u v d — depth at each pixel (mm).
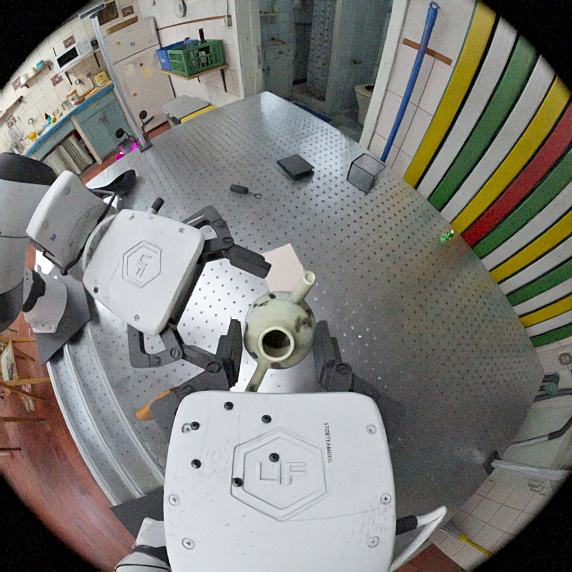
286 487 65
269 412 95
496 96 280
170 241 181
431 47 323
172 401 115
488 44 191
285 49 1599
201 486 62
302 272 529
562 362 403
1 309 96
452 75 347
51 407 1039
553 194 293
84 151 1703
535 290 492
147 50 1235
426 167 720
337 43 1359
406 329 495
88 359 451
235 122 784
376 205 624
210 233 583
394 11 280
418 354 473
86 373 437
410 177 743
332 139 739
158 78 1633
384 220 605
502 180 439
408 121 606
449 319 502
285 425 89
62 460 865
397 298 523
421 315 507
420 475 359
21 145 1000
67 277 508
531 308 537
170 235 183
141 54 1233
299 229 588
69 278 507
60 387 409
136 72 1388
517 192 414
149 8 799
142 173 685
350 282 536
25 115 864
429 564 541
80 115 1324
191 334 489
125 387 435
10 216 90
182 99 1654
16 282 118
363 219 604
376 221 602
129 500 314
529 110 221
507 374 435
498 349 465
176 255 180
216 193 634
